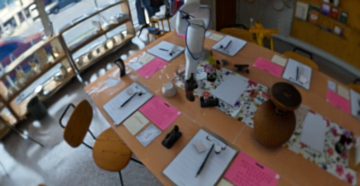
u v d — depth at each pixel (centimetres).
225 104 98.9
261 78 111.2
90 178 145.3
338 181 48.6
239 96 101.1
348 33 173.1
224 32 174.2
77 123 110.2
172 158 78.7
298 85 100.1
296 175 59.7
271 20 292.5
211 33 169.3
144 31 391.5
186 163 75.3
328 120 74.9
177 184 68.2
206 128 88.5
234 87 107.4
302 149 68.0
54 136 188.9
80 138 110.5
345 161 53.7
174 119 96.0
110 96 117.7
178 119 95.8
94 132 189.7
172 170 73.5
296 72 109.8
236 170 69.2
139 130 93.3
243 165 70.2
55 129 198.2
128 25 346.8
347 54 190.5
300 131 75.7
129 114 102.2
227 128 86.8
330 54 224.6
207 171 70.9
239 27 349.8
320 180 53.4
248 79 111.9
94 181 142.9
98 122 201.0
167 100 107.8
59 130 196.3
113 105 109.7
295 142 71.9
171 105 104.1
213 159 74.8
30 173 144.4
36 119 212.7
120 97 114.7
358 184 41.3
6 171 140.6
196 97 106.5
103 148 123.6
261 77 111.9
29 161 157.7
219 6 277.1
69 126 101.6
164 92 109.3
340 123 70.7
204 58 134.8
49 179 141.4
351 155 51.9
